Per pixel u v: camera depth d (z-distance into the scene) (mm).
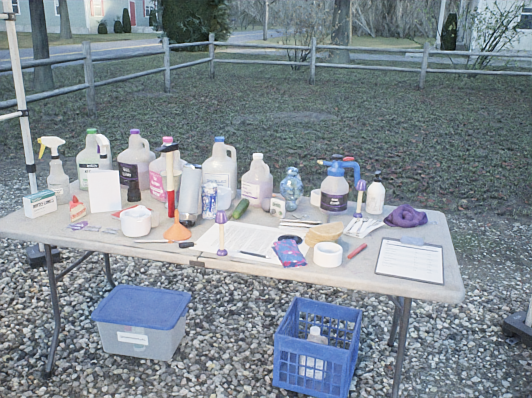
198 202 2015
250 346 2478
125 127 7135
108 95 9623
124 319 2275
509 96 11218
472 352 2473
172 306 2395
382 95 10877
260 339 2531
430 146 6625
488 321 2732
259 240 1897
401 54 23439
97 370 2273
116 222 2028
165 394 2140
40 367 2289
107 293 2904
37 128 6986
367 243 1897
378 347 2485
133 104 9035
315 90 11406
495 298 2950
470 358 2419
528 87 12469
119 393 2141
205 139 6603
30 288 2944
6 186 4635
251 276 3150
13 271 3130
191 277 3118
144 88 10639
